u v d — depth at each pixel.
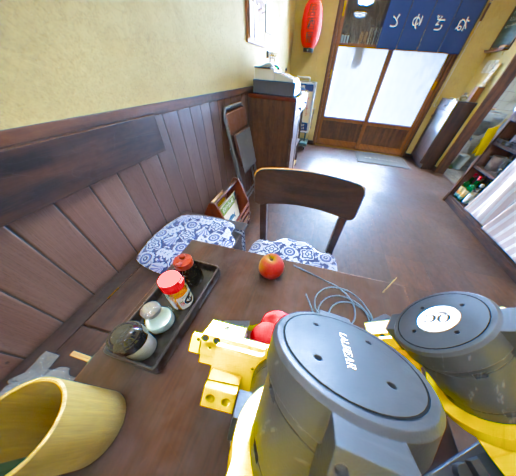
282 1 1.956
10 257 0.457
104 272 0.695
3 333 0.472
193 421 0.265
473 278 1.397
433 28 2.326
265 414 0.067
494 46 2.300
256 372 0.166
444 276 1.393
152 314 0.306
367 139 3.394
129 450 0.241
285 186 0.732
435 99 2.803
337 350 0.071
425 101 2.869
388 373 0.065
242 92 1.476
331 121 3.365
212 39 1.011
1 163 0.402
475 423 0.107
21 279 0.484
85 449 0.208
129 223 0.754
